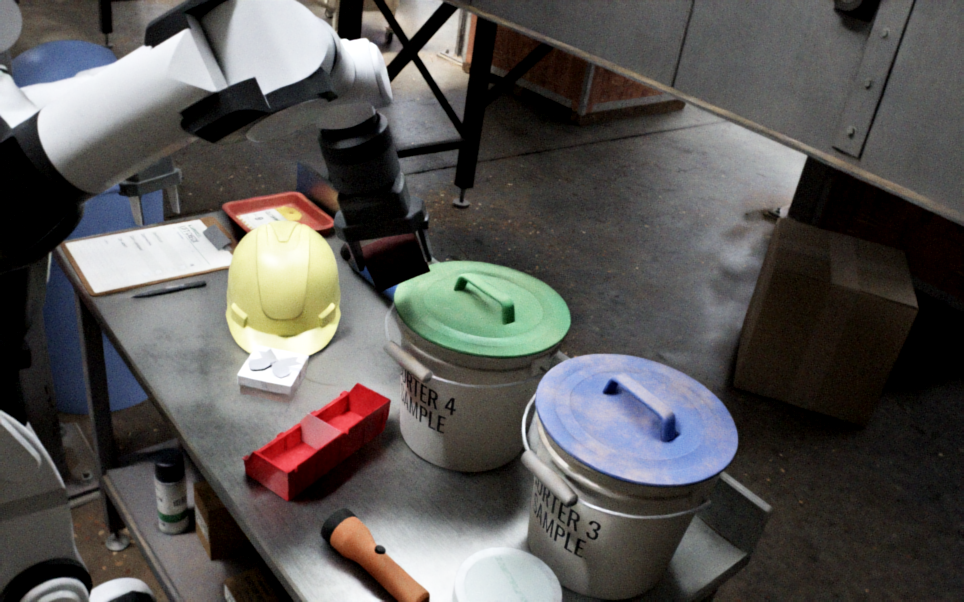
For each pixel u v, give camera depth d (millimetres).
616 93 5654
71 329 2319
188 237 1744
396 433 1319
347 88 872
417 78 5943
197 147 4325
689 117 6142
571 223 4194
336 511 1091
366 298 1651
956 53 1609
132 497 1874
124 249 1664
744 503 1184
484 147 4936
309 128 4788
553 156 4980
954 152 1659
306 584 1042
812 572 2368
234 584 1658
